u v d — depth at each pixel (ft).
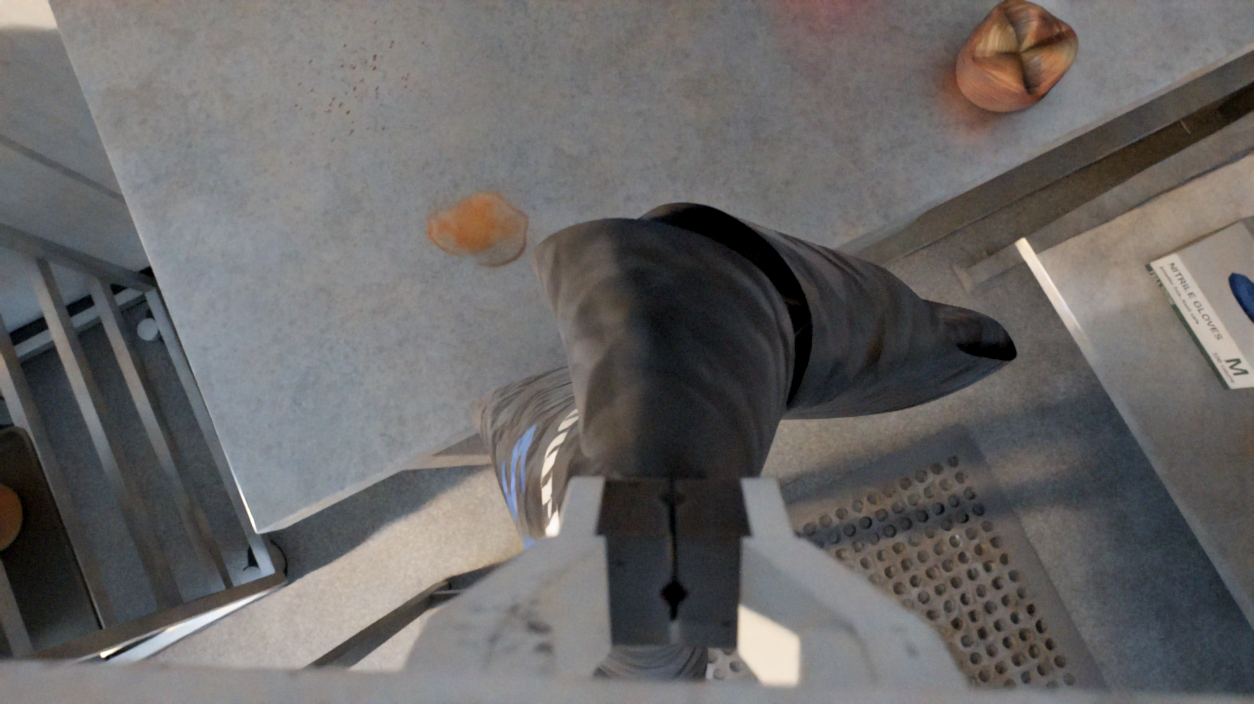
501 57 1.846
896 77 1.791
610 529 0.283
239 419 1.727
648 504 0.300
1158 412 3.734
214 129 1.849
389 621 3.350
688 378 0.399
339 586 4.479
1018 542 4.324
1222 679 4.182
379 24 1.875
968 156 1.752
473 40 1.857
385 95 1.843
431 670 0.208
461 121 1.823
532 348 1.724
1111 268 3.861
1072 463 4.406
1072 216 3.490
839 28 1.818
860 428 4.494
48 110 3.031
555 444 0.757
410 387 1.721
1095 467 4.397
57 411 4.732
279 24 1.888
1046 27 1.661
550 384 1.169
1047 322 4.547
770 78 1.805
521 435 1.017
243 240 1.798
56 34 2.723
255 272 1.783
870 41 1.809
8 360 3.043
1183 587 4.269
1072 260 3.876
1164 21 1.784
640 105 1.809
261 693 0.172
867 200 1.745
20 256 3.825
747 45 1.822
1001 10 1.669
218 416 1.730
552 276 0.559
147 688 0.175
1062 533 4.345
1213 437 3.702
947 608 4.307
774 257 0.808
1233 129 2.549
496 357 1.724
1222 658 4.199
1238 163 3.921
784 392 0.501
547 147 1.802
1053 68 1.635
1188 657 4.208
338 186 1.810
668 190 1.771
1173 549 4.304
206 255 1.796
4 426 4.549
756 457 0.422
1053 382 4.487
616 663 0.719
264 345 1.753
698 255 0.474
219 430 1.725
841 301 0.640
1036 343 4.529
